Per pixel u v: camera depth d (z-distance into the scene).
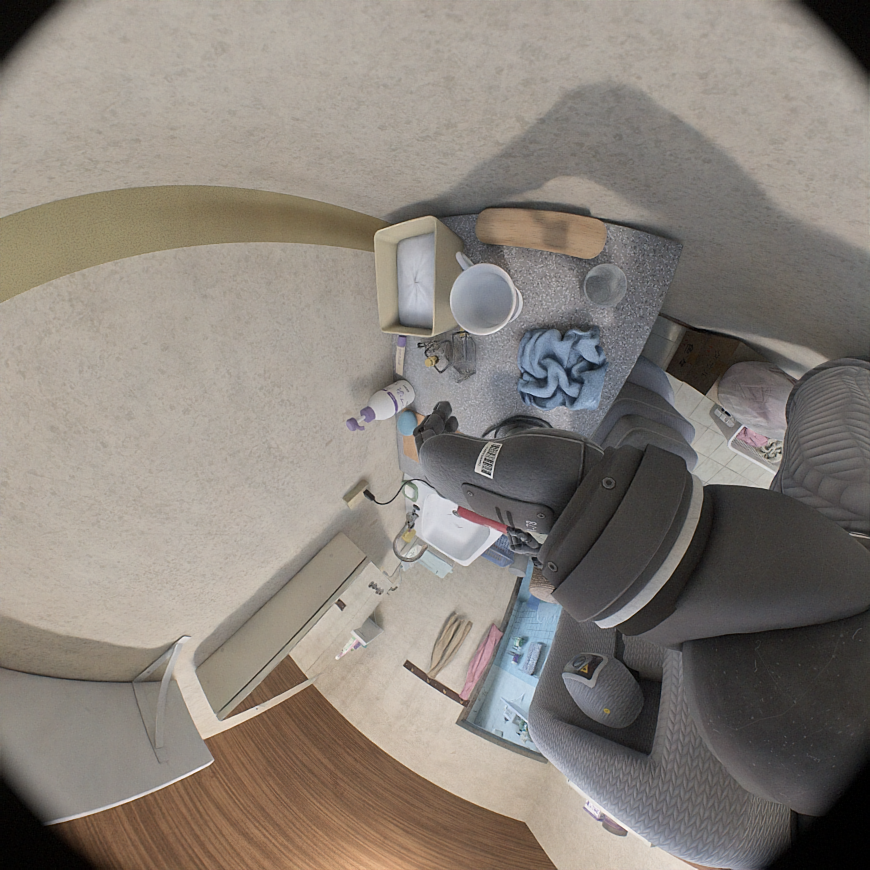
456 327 0.335
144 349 0.093
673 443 0.325
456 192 0.174
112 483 0.076
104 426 0.068
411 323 0.328
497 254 0.236
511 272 0.241
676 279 0.186
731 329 0.204
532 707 0.141
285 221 0.161
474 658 1.102
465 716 0.734
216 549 0.212
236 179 0.084
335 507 0.497
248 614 0.282
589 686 0.092
